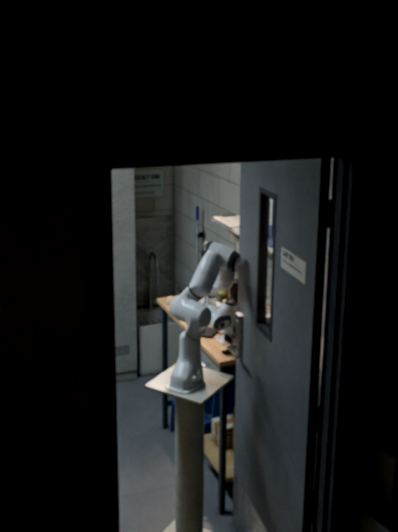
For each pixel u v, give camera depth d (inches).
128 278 216.98
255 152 91.09
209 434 176.43
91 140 82.43
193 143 87.47
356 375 107.14
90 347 89.06
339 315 104.07
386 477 108.83
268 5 87.53
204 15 84.65
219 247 136.41
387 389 109.42
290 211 114.04
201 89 86.71
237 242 188.94
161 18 82.72
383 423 110.78
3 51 76.85
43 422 88.98
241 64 87.98
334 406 107.59
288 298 117.05
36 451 89.54
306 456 113.81
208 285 131.83
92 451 92.65
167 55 84.05
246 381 141.35
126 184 209.62
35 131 80.17
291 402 118.45
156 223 237.24
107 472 93.74
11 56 77.29
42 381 87.63
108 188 84.59
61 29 78.66
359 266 101.91
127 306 219.06
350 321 103.64
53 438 90.04
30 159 80.69
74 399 89.89
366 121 97.11
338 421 107.29
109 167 84.03
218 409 180.97
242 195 137.02
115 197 209.25
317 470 114.33
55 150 81.55
